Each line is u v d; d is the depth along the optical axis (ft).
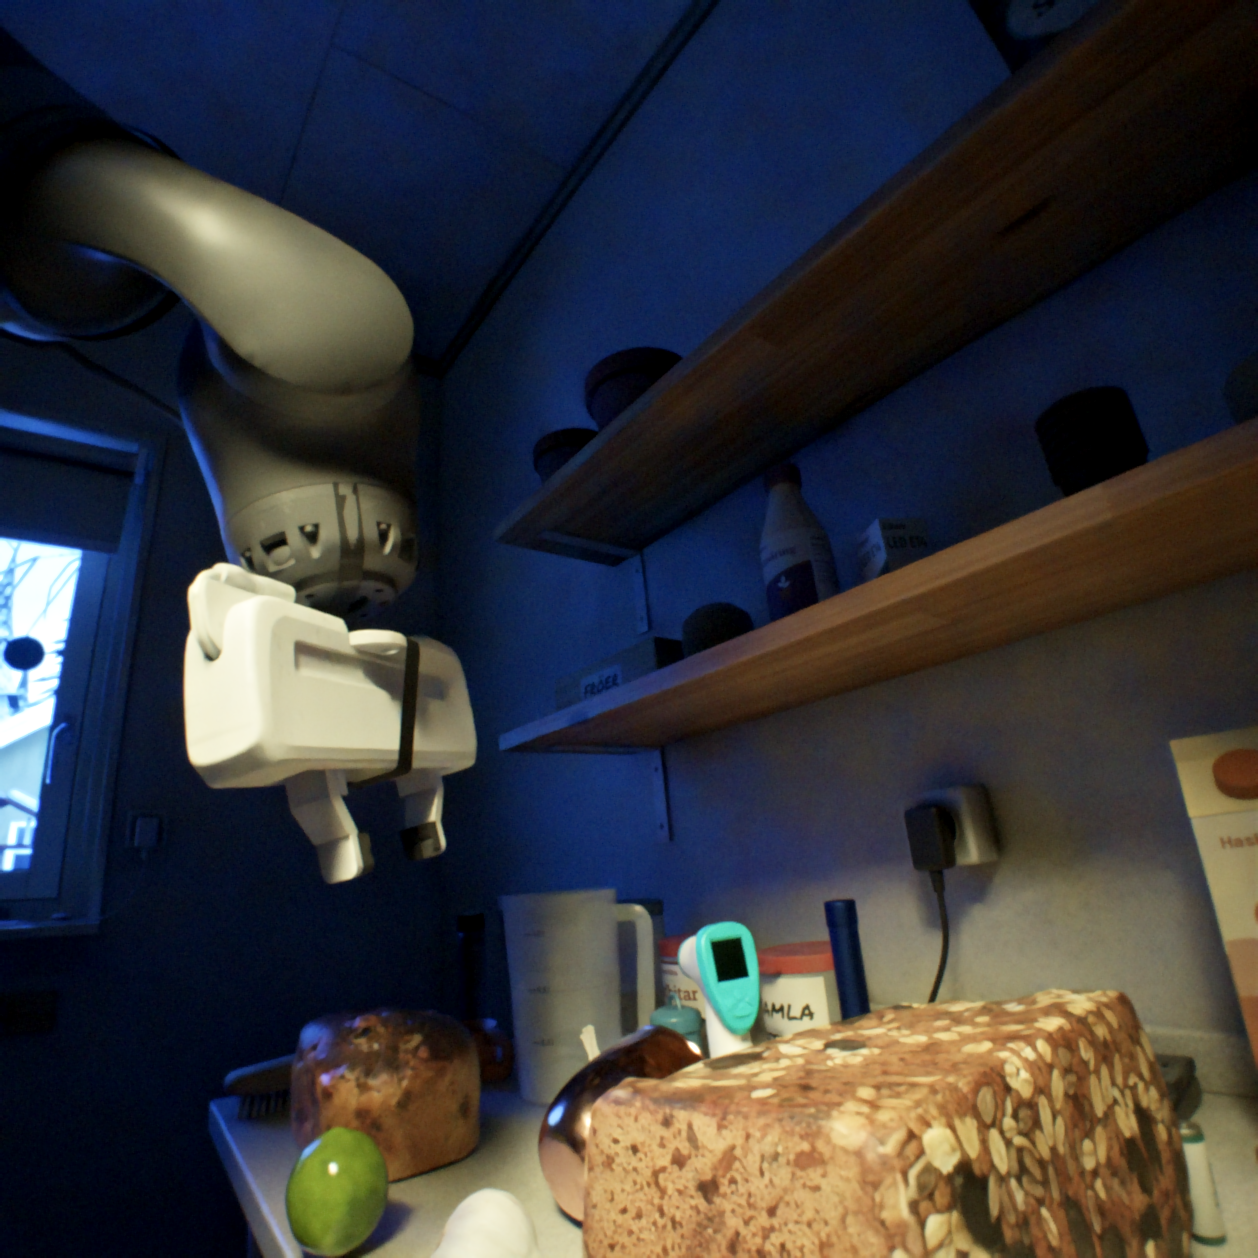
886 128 2.563
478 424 5.535
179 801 4.182
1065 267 1.882
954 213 1.690
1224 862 1.190
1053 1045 0.727
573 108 4.270
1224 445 1.046
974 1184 0.531
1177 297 1.707
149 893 3.932
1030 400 2.009
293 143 4.276
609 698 2.348
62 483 4.423
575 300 4.472
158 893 3.960
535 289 5.014
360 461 1.135
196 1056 3.806
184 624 4.515
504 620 4.672
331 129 4.222
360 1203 1.120
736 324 2.067
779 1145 0.559
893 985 2.119
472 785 4.755
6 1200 3.115
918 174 1.590
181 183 1.019
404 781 1.254
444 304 5.775
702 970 1.624
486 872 4.432
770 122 3.126
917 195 1.634
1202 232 1.669
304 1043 1.693
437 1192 1.371
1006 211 1.690
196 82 3.826
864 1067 0.718
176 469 4.778
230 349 0.991
